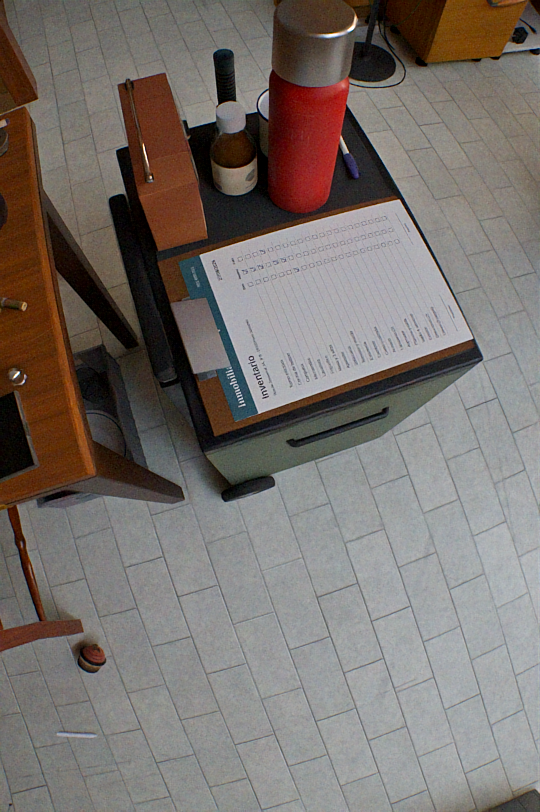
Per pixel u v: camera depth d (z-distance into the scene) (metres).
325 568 1.094
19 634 0.753
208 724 1.006
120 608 1.070
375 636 1.056
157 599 1.076
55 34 1.522
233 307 0.566
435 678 1.029
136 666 1.038
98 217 1.305
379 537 1.110
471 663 1.035
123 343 1.162
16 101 1.402
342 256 0.582
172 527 1.115
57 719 0.999
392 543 1.106
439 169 1.350
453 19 1.228
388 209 0.599
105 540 1.107
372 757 0.983
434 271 0.579
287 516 1.122
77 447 0.402
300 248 0.584
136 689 1.024
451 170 1.350
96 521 1.117
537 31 1.438
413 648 1.048
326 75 0.380
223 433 0.534
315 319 0.563
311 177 0.528
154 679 1.031
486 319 1.235
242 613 1.070
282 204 0.590
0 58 1.231
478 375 1.199
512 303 1.247
